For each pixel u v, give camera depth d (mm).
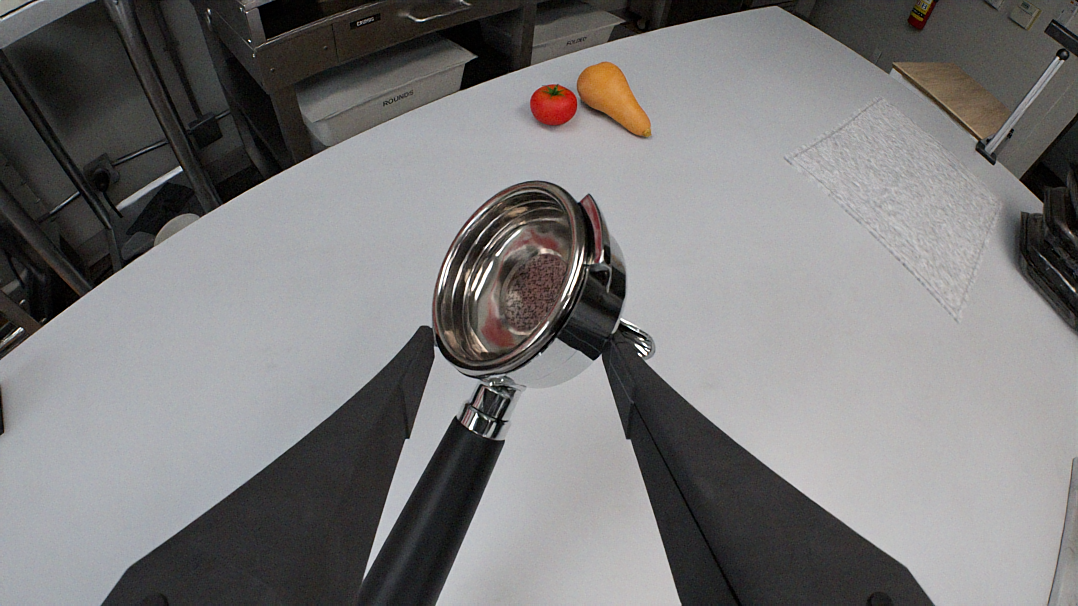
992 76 1532
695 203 521
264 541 62
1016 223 640
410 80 973
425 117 566
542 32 1191
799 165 589
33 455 283
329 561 66
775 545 64
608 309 146
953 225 579
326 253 437
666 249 477
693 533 76
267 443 332
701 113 634
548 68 659
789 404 391
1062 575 279
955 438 380
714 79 703
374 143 532
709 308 441
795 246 503
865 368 420
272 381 361
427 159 521
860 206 559
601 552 315
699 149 581
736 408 386
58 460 287
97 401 324
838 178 587
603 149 558
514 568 304
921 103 850
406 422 124
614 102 558
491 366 141
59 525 258
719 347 418
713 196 532
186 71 1203
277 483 76
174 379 349
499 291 181
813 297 463
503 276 182
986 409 403
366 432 96
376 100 963
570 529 323
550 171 526
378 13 701
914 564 309
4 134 828
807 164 594
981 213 620
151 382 344
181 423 329
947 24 1748
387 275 429
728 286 459
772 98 698
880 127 711
